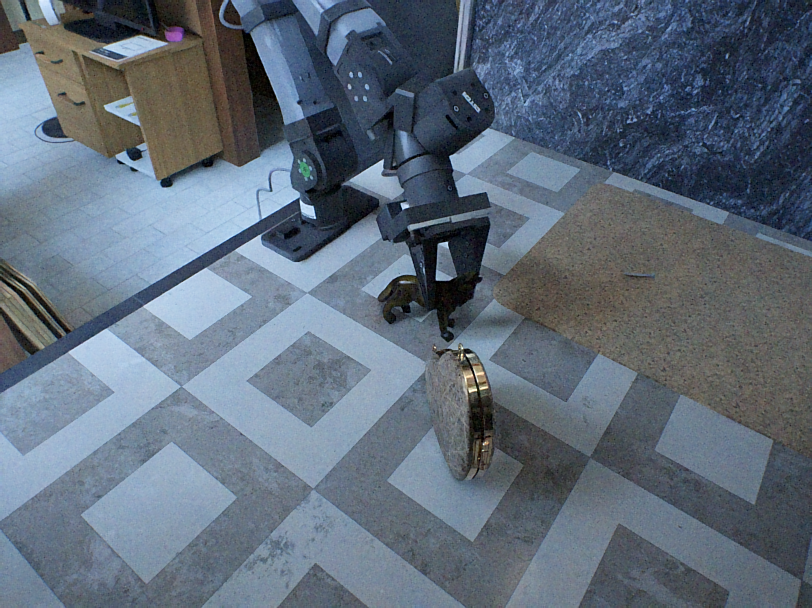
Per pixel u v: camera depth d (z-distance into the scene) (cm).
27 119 267.1
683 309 73.3
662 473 55.9
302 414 59.5
